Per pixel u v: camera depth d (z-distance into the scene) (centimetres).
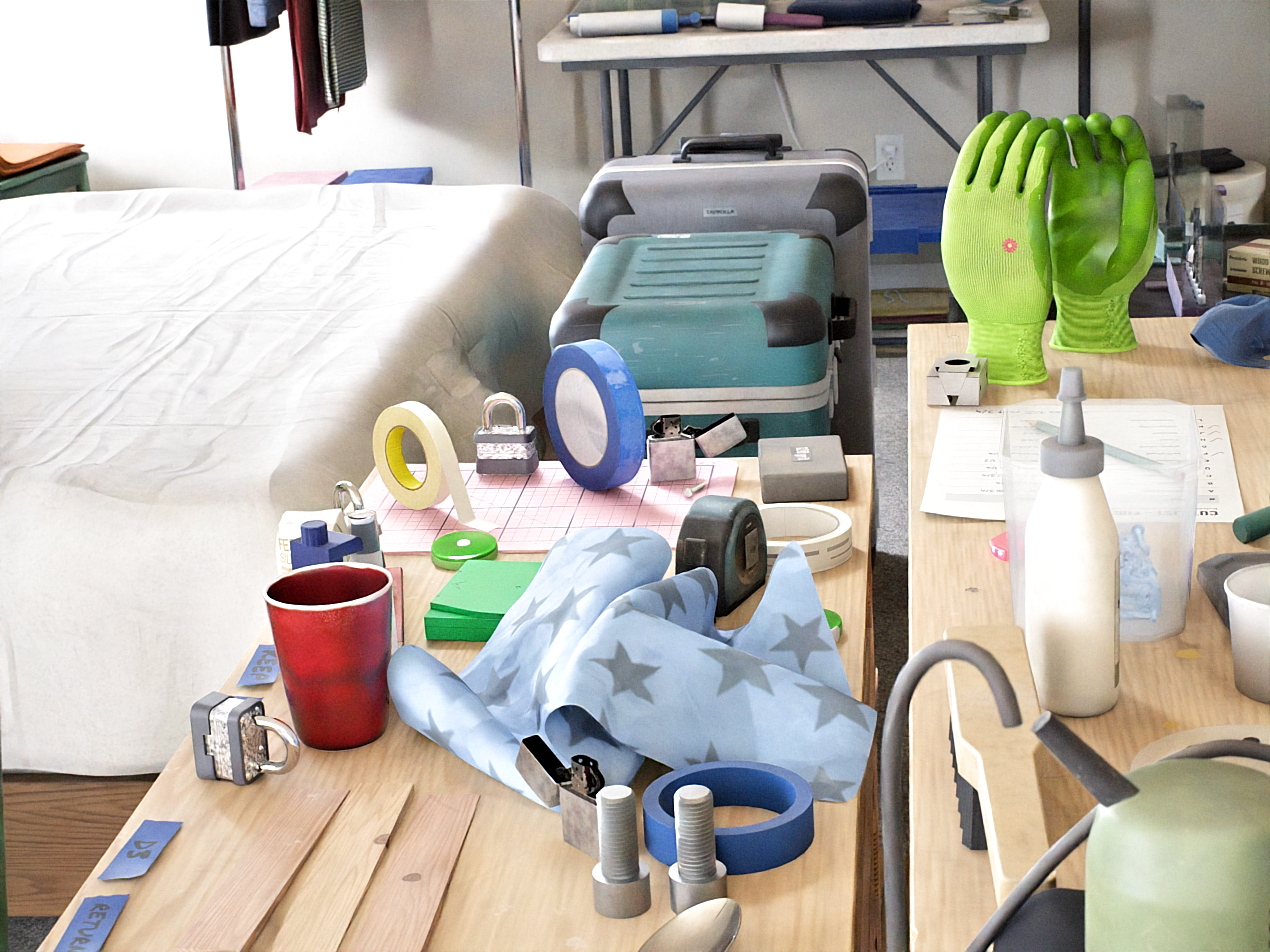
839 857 127.3
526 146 551.1
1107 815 74.4
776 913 121.8
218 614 235.5
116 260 348.2
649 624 140.5
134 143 592.7
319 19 530.6
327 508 238.1
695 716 137.3
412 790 137.3
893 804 77.3
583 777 127.8
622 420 183.6
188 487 237.7
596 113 578.5
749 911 122.1
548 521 183.0
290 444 252.3
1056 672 127.9
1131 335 200.4
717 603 160.8
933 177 574.9
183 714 238.6
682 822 120.9
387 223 365.6
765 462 187.2
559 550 156.4
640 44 508.9
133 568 233.7
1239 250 237.2
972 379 185.7
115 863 130.8
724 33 510.5
